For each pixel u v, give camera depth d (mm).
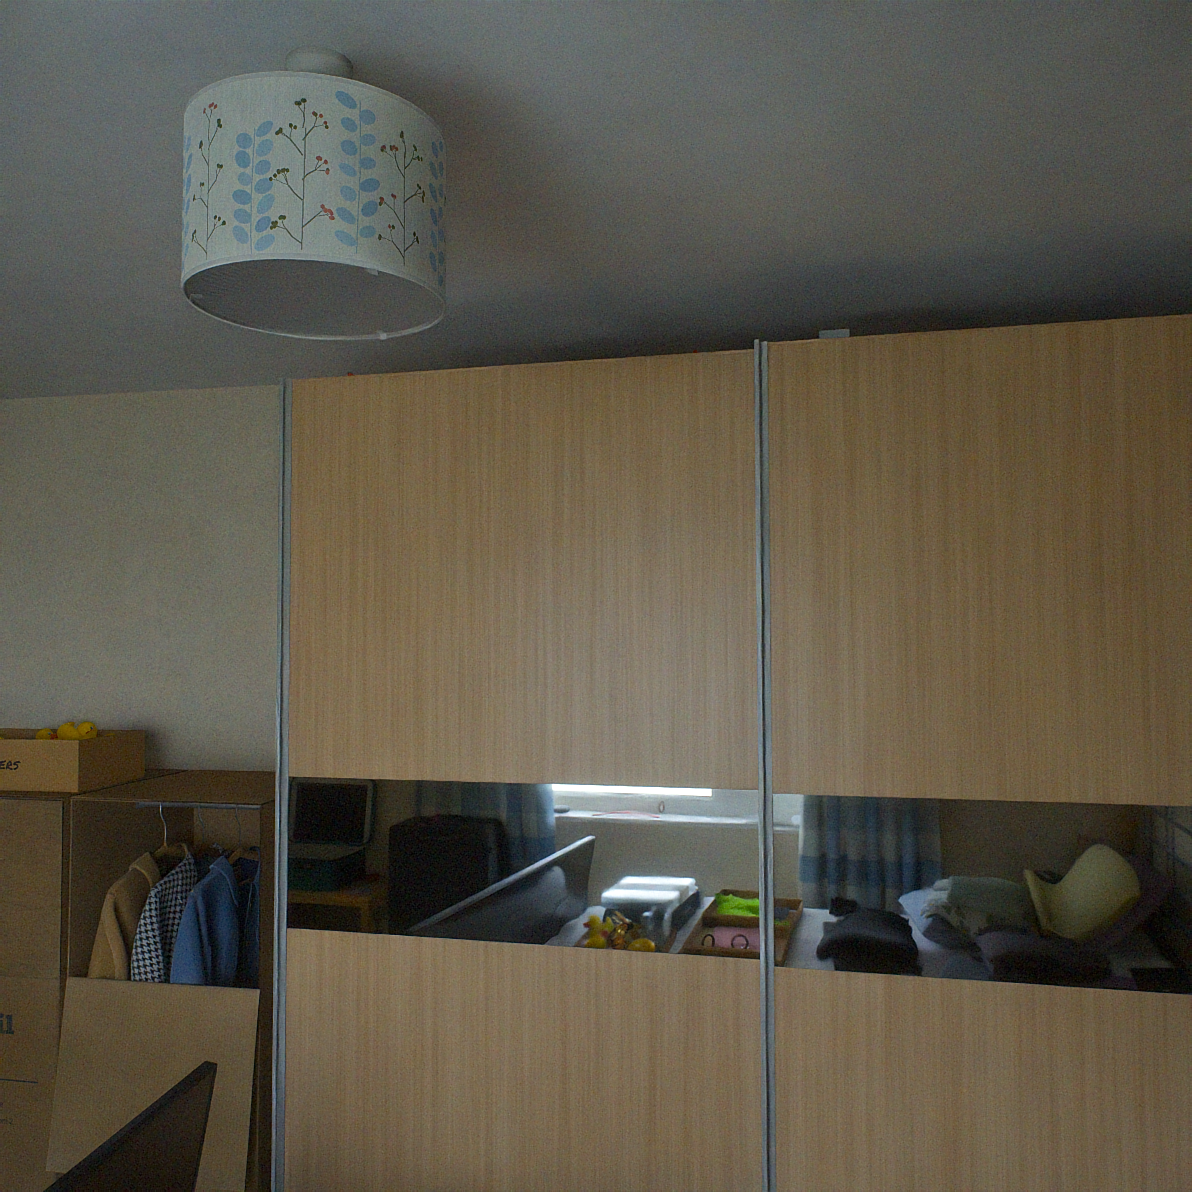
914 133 1587
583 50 1361
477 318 2491
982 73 1419
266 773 3002
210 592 3138
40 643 3242
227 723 3109
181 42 1341
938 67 1404
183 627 3151
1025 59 1385
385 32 1320
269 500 3114
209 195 1244
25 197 1806
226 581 3130
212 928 2634
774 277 2215
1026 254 2087
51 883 2575
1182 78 1434
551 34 1325
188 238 1277
